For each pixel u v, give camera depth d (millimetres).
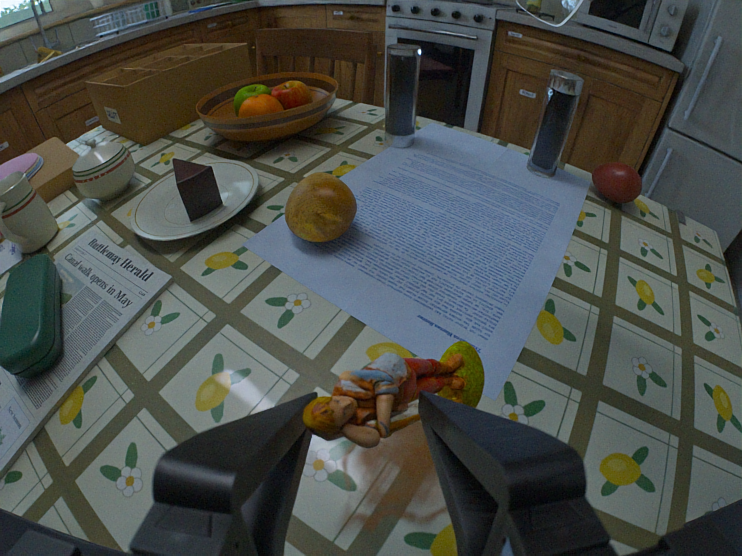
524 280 337
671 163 1152
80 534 163
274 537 81
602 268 352
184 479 60
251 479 69
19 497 169
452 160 500
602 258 363
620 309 314
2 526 123
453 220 400
